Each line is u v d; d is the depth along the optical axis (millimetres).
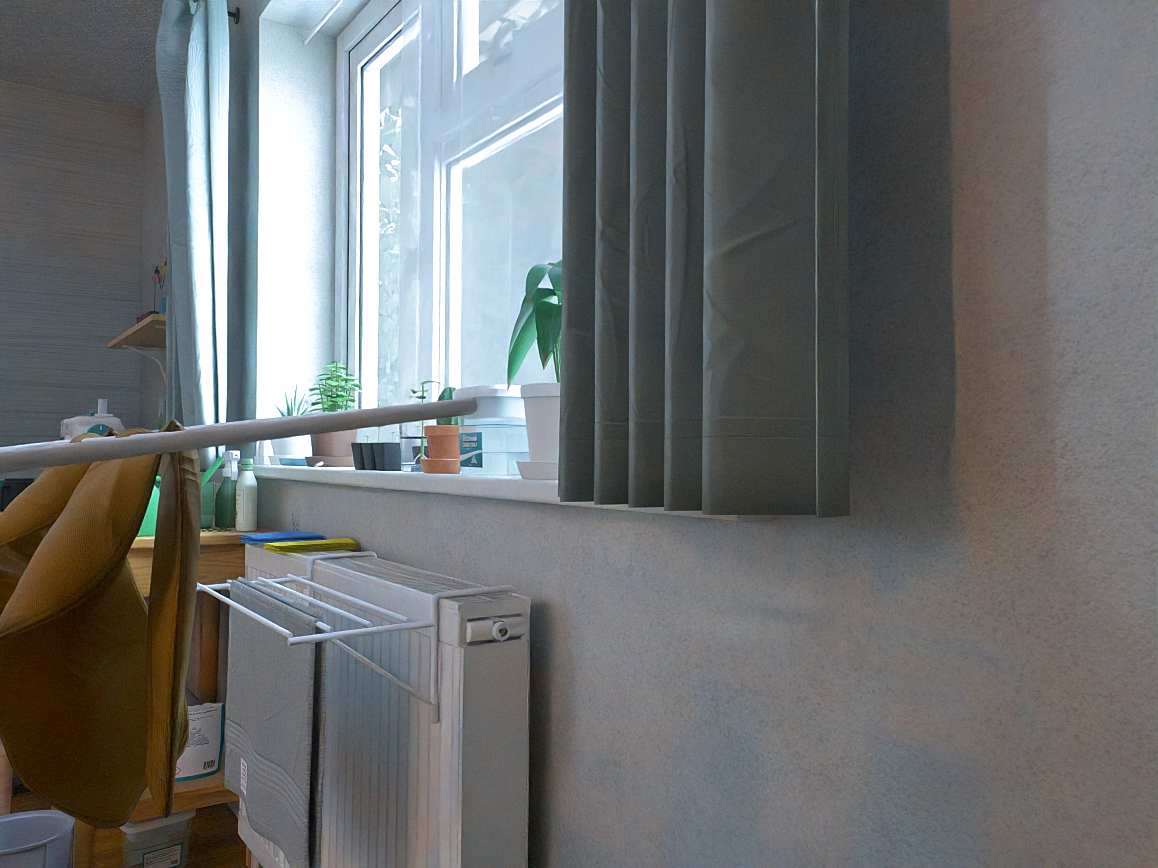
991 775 698
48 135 3769
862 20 810
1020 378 683
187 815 2132
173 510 450
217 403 2322
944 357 735
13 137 3705
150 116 3806
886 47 789
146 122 3884
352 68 2506
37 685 444
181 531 406
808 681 845
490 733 1152
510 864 1164
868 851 788
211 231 2320
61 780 455
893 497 772
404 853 1262
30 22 3187
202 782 2108
